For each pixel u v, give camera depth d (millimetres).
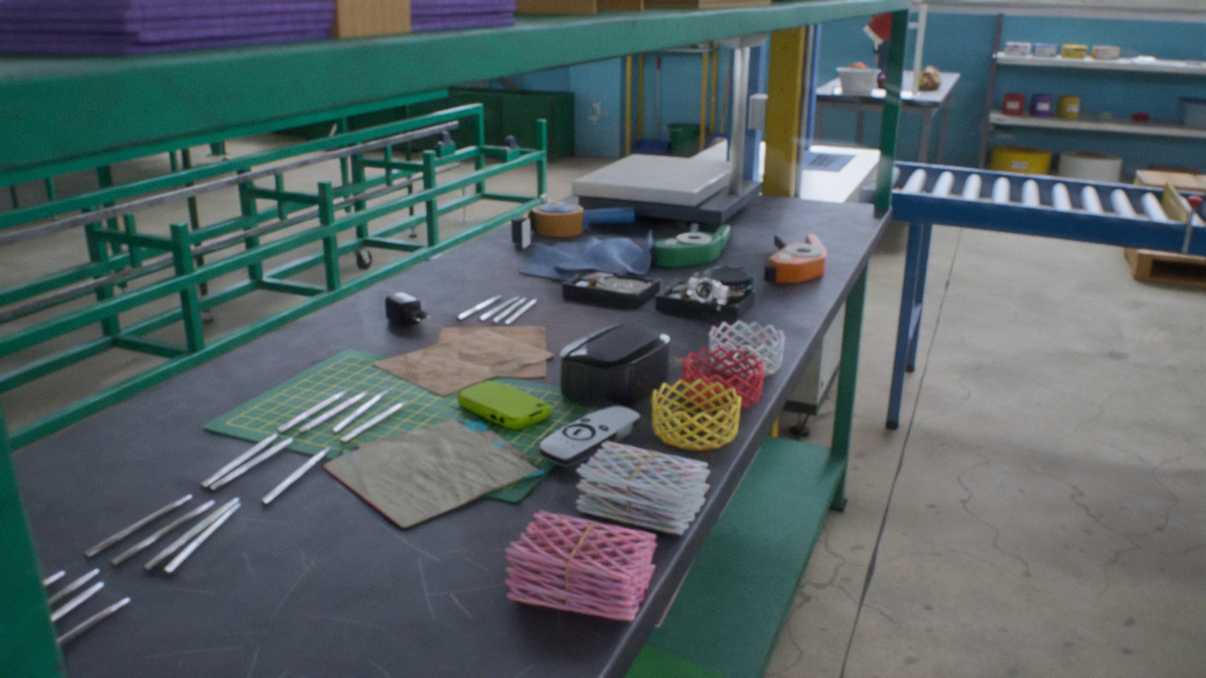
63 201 3178
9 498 260
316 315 1603
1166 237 2654
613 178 2254
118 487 1051
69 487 1050
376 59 387
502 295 1709
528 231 2012
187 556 919
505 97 7688
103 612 829
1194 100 6159
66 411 2837
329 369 1373
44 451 1130
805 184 3024
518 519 998
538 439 1167
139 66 281
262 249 3526
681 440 1172
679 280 1717
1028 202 2902
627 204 2201
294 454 1131
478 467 1089
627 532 880
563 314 1613
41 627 275
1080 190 3174
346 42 370
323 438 1165
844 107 5201
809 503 2362
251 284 4083
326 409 1244
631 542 859
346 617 840
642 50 660
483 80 470
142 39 305
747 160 2860
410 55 408
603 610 842
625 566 827
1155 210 2853
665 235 2119
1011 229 2813
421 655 793
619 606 831
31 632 272
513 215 5341
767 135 2563
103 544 932
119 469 1091
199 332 3291
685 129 7609
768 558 2135
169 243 3182
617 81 7730
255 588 878
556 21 563
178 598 862
